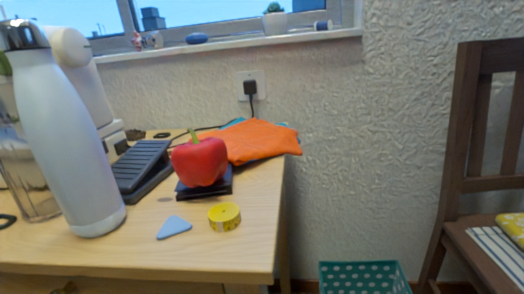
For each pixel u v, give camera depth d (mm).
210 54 712
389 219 860
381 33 642
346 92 711
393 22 629
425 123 719
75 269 297
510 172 656
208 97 763
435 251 746
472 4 594
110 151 543
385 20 630
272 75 716
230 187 420
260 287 314
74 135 286
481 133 637
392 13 622
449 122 643
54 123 272
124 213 359
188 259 286
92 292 356
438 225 719
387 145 758
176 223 341
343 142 770
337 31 630
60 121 275
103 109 528
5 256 317
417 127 726
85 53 457
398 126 731
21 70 257
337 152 785
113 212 336
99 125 516
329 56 679
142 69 752
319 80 707
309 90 721
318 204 868
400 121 725
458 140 624
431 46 640
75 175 295
